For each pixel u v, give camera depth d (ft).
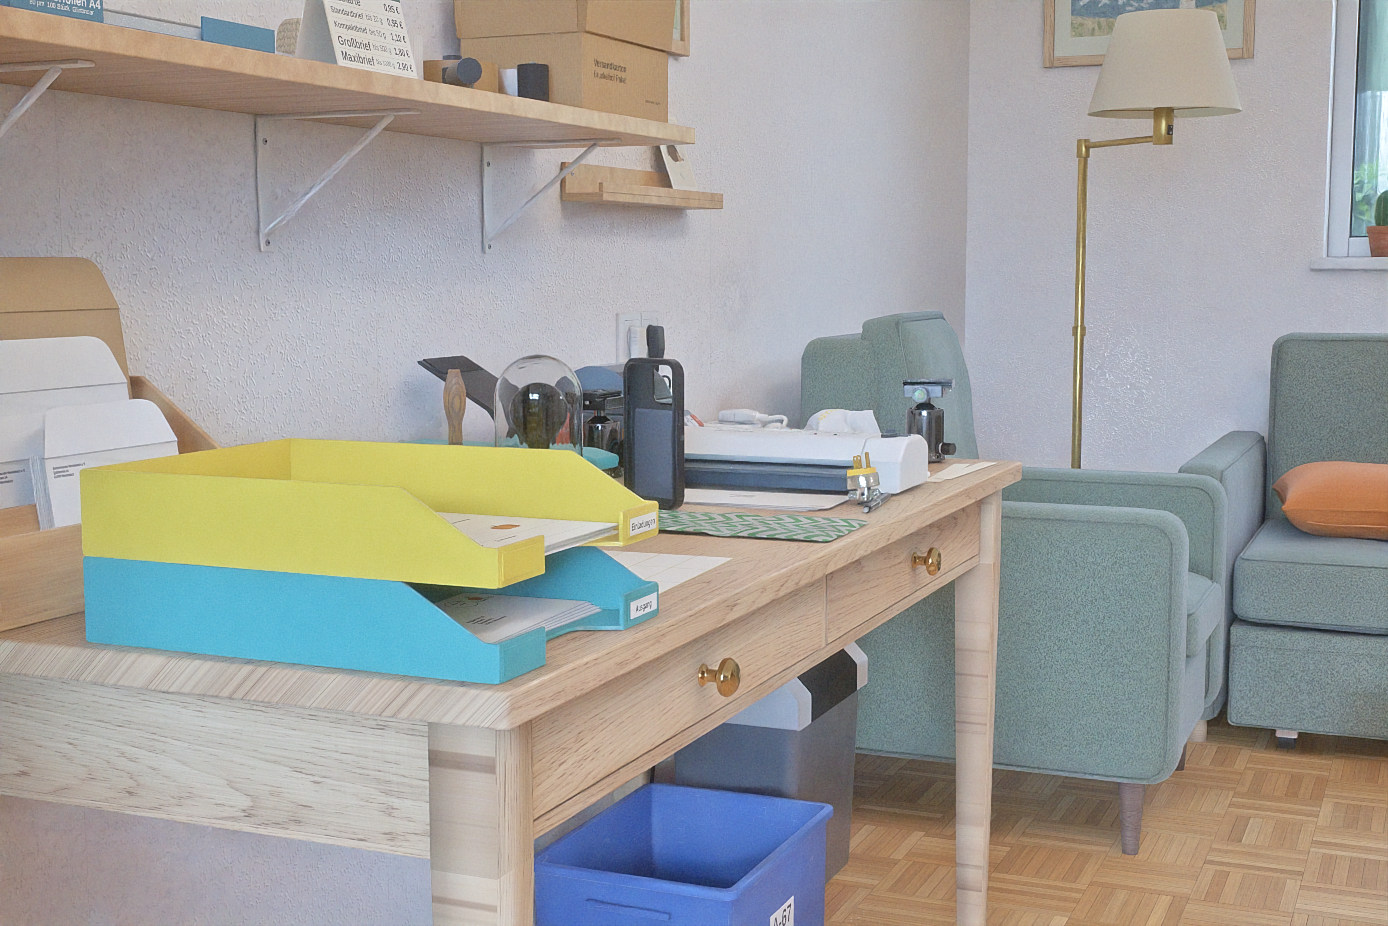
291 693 3.993
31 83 5.237
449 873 3.969
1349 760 11.983
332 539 3.974
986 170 15.396
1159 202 14.847
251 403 6.404
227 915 6.406
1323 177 14.318
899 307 13.765
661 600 4.805
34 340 5.069
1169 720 9.792
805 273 11.757
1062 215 15.178
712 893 7.264
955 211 15.158
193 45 4.787
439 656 3.894
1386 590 11.662
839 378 10.713
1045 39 15.015
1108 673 9.826
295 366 6.637
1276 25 14.338
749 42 10.668
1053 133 15.135
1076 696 9.910
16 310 5.152
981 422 15.648
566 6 7.156
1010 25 15.184
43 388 5.051
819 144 11.900
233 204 6.262
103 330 5.474
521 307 8.217
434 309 7.520
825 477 7.045
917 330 10.834
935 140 14.492
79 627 4.461
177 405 6.034
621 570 4.621
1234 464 12.657
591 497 4.634
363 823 4.112
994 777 11.602
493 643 3.844
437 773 3.953
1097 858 10.016
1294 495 12.307
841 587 6.212
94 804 4.432
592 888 7.526
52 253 5.468
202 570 4.128
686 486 7.277
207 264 6.146
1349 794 11.215
